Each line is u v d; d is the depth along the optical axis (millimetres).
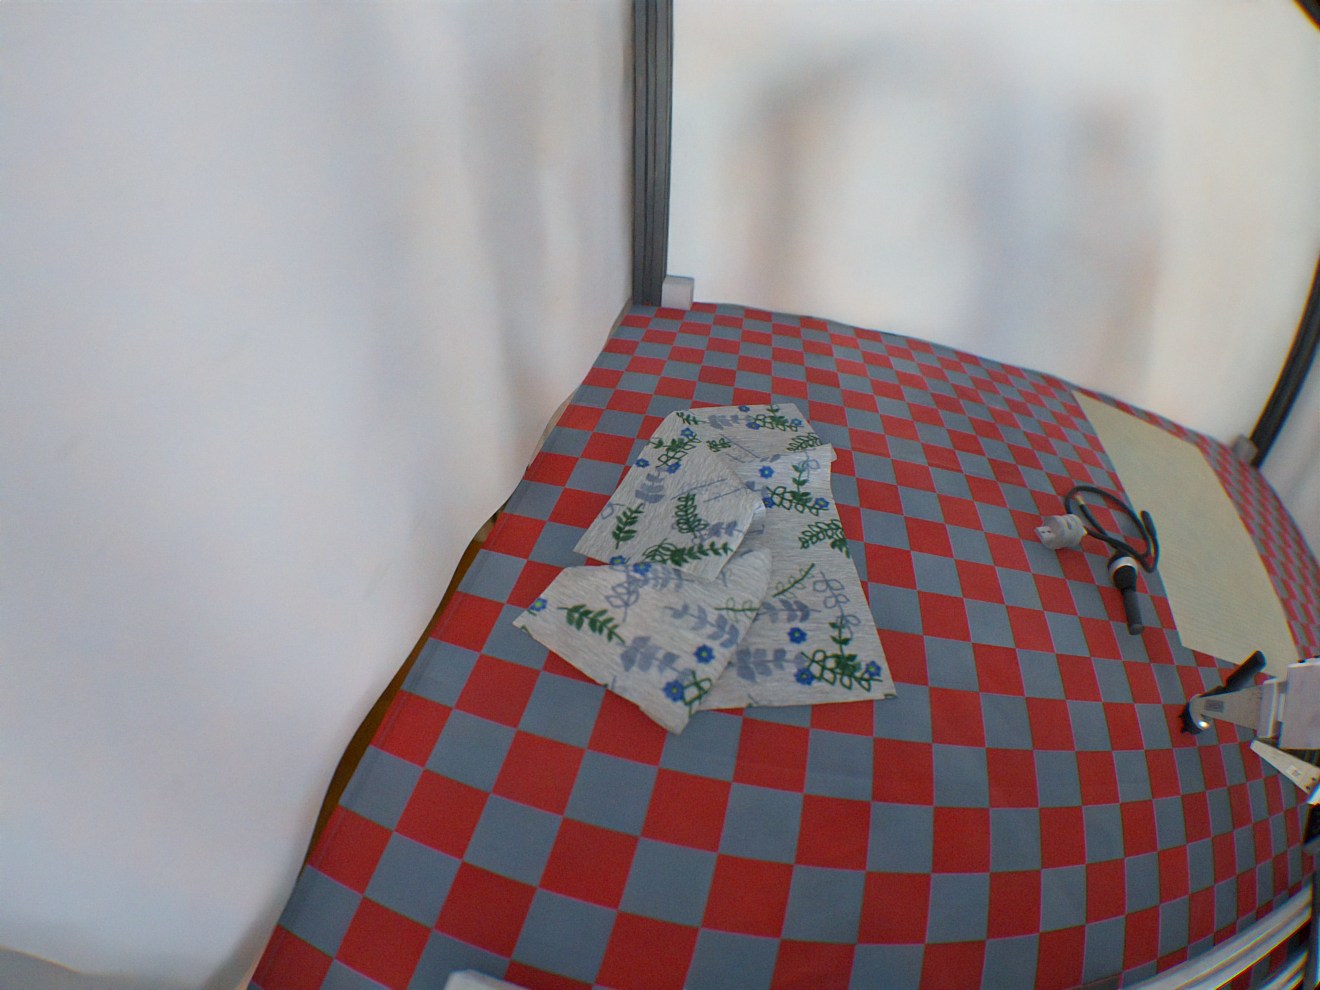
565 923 185
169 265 113
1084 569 318
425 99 198
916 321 622
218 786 151
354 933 173
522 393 394
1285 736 82
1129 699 225
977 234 508
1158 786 171
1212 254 330
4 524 75
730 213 612
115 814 99
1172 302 410
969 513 375
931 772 225
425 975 162
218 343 140
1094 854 158
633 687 274
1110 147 342
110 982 72
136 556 123
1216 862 105
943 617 302
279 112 126
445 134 220
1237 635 227
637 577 322
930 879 180
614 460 434
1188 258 358
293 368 174
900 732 246
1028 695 248
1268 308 300
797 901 186
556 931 182
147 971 91
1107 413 510
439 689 280
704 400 502
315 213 161
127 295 103
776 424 469
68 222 77
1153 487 391
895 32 379
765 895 190
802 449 440
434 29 180
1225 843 110
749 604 306
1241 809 119
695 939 177
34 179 61
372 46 155
